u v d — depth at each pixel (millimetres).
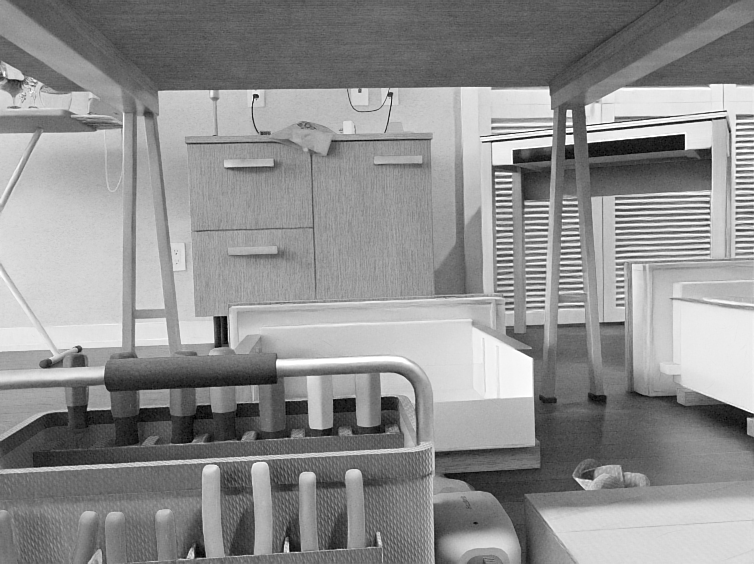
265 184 2514
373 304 1605
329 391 733
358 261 2558
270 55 1369
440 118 2861
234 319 1581
